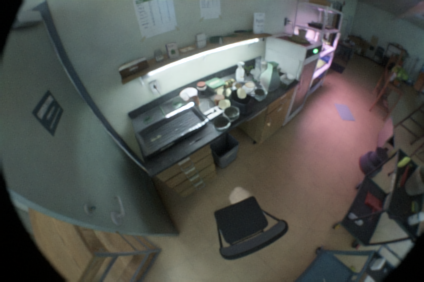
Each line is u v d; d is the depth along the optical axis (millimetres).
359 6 4087
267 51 1727
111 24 668
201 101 1314
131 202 768
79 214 285
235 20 1282
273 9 1474
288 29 1883
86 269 239
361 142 1761
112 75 867
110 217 456
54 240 260
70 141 458
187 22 1022
